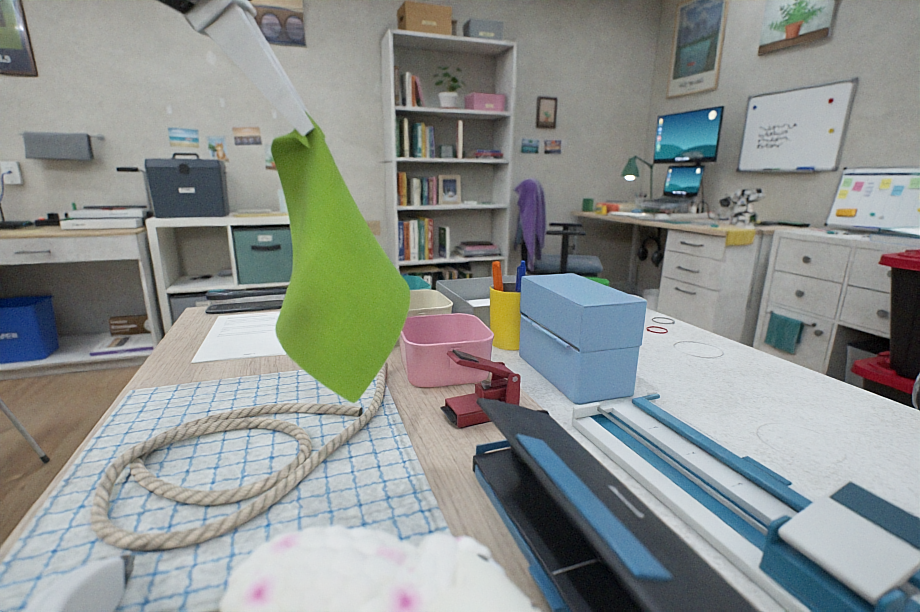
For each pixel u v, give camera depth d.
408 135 3.077
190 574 0.285
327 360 0.339
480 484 0.372
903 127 2.158
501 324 0.709
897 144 2.184
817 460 0.442
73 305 2.702
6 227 2.357
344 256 0.333
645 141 3.709
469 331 0.639
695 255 2.772
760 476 0.380
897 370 1.521
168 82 2.596
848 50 2.341
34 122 2.452
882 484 0.408
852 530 0.277
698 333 0.800
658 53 3.515
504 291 0.756
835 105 2.406
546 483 0.266
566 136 3.473
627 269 3.977
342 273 0.333
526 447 0.297
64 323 2.710
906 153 2.155
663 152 3.241
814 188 2.547
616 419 0.474
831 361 2.150
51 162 2.518
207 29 0.306
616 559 0.212
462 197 3.309
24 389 2.215
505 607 0.214
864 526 0.277
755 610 0.214
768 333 2.373
